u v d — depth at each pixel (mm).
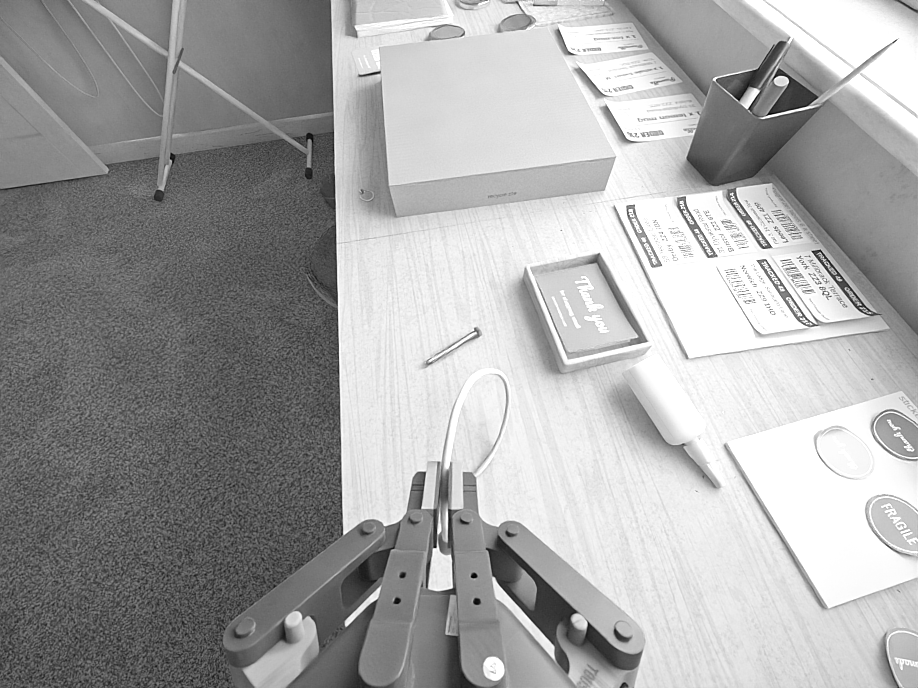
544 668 105
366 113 626
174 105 1749
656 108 599
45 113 1712
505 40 622
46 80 1707
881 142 389
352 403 382
